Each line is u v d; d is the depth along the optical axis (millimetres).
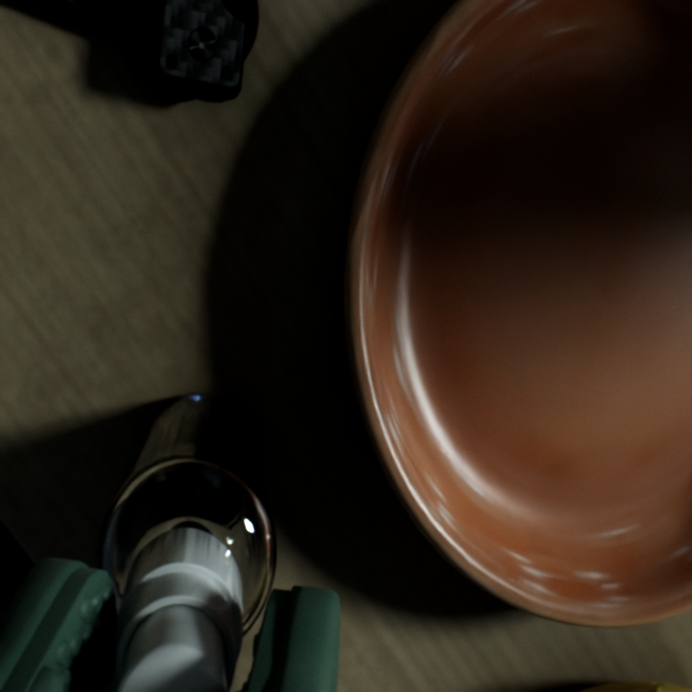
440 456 227
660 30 229
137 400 223
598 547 237
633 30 228
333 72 225
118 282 219
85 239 217
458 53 210
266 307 227
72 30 212
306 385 230
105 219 218
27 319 216
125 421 223
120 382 222
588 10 223
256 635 112
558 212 228
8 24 210
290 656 107
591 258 231
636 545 238
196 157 220
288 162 224
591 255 231
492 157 225
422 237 225
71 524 223
